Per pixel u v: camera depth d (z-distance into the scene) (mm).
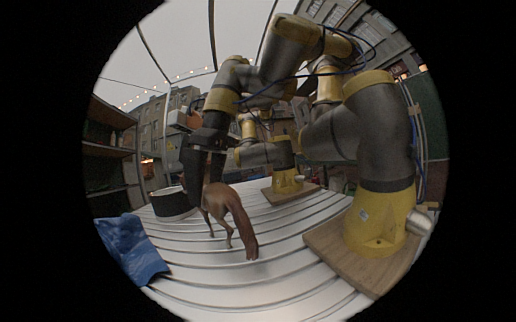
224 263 112
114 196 323
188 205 305
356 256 63
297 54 96
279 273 89
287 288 61
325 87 194
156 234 146
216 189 148
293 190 375
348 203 217
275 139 401
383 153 65
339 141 126
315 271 78
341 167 3637
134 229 88
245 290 62
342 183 1190
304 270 92
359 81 69
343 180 1209
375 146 73
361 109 80
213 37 426
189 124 168
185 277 61
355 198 108
